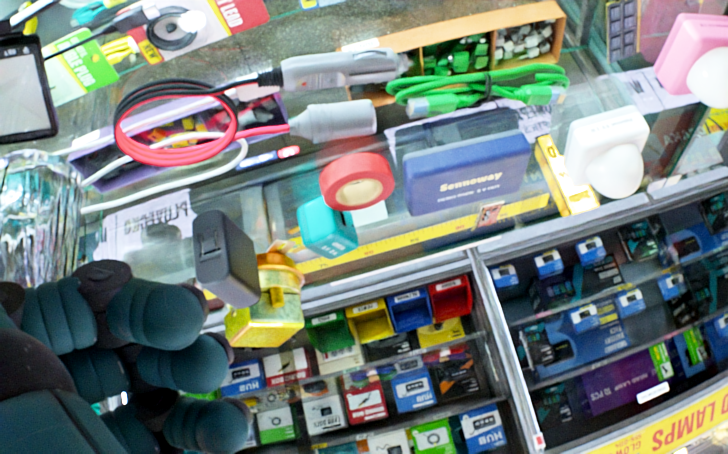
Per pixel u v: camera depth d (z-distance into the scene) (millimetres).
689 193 1643
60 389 56
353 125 338
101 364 107
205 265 404
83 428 51
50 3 214
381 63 295
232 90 311
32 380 52
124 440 110
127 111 280
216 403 117
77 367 105
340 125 336
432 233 563
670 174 583
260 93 316
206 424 112
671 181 598
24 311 90
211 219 420
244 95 314
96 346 103
